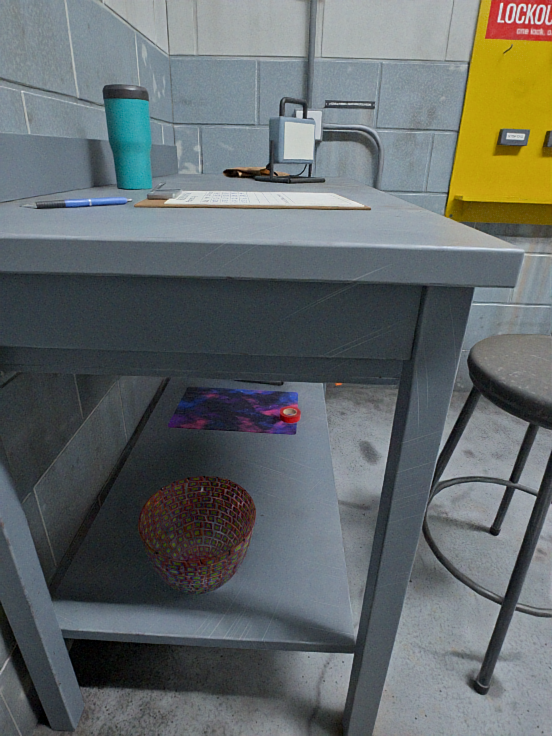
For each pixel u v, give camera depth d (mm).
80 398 910
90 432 963
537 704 817
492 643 803
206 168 1587
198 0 1374
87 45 872
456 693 835
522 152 1511
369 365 503
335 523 929
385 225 469
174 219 475
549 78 1413
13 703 698
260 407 1347
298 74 1452
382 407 1804
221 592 776
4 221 443
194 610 743
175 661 880
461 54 1410
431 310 409
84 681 840
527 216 1600
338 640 702
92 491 983
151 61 1269
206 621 726
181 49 1433
